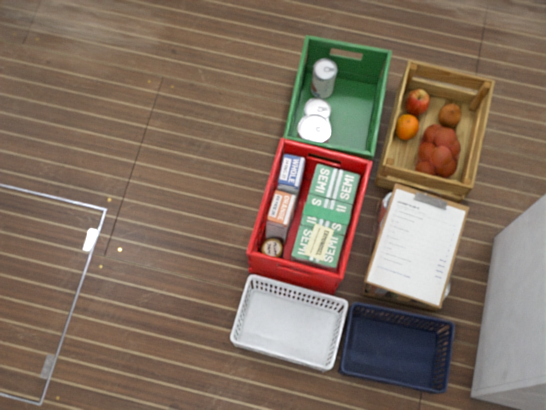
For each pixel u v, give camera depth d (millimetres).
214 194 1797
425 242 1636
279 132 1853
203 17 1962
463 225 1650
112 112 1869
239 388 1646
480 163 1827
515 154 1835
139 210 1783
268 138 1847
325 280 1582
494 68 1915
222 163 1824
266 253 1631
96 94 1886
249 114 1869
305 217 1590
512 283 1526
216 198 1794
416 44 1938
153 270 1734
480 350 1649
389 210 1661
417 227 1647
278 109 1874
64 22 1956
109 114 1867
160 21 1958
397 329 1687
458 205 1666
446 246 1633
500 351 1498
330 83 1799
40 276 1729
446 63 1919
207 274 1731
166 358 1667
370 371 1656
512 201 1794
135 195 1796
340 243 1571
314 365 1534
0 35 1942
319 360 1664
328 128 1721
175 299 1712
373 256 1626
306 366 1662
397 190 1676
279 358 1660
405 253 1628
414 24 1958
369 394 1643
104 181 1807
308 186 1796
